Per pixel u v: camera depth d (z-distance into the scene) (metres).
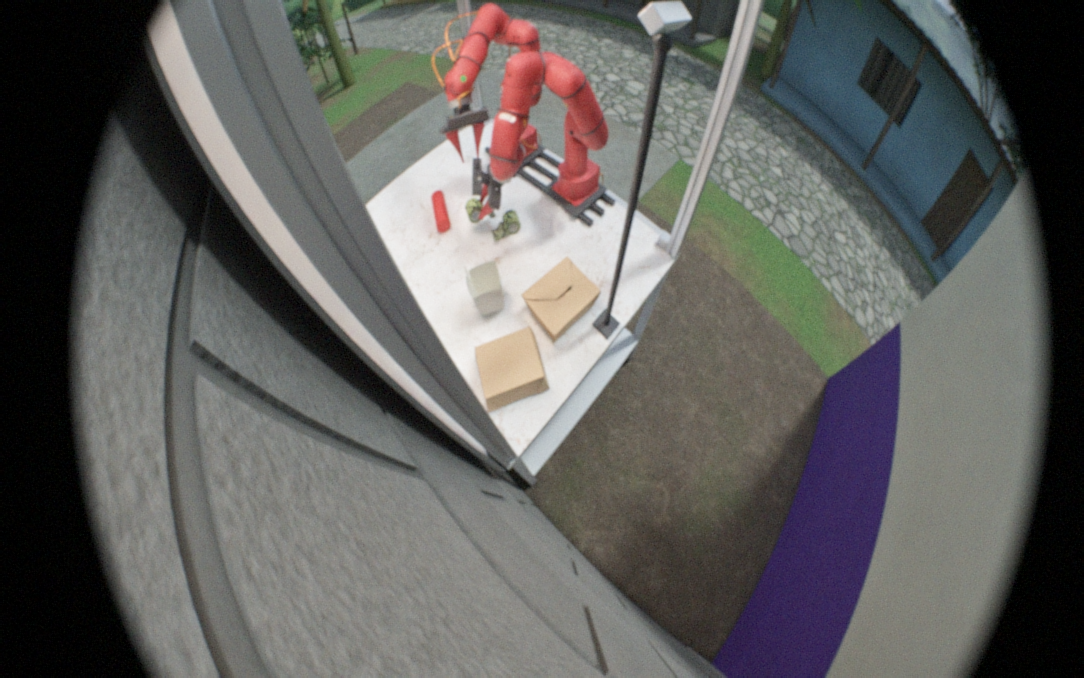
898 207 2.547
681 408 1.547
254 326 0.092
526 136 1.062
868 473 0.822
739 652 0.930
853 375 1.288
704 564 1.243
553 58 0.597
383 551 0.096
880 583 0.465
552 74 0.595
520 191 1.078
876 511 0.666
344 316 0.212
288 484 0.066
